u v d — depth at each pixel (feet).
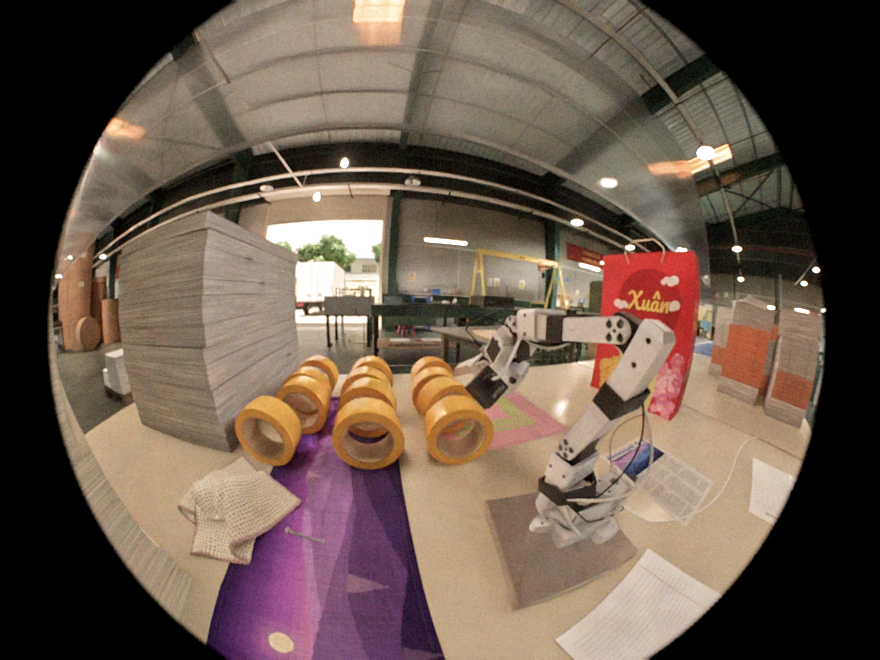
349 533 0.600
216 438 0.789
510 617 0.255
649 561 0.238
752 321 0.768
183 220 0.560
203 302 0.711
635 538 0.391
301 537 0.512
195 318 0.696
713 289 20.000
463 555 0.545
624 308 1.773
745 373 0.849
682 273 1.084
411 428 1.474
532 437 1.342
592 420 0.475
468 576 0.449
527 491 0.867
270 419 0.837
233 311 1.017
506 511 0.707
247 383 1.160
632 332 0.408
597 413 0.463
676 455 0.756
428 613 0.295
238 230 0.952
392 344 11.756
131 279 0.430
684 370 1.093
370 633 0.192
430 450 1.061
